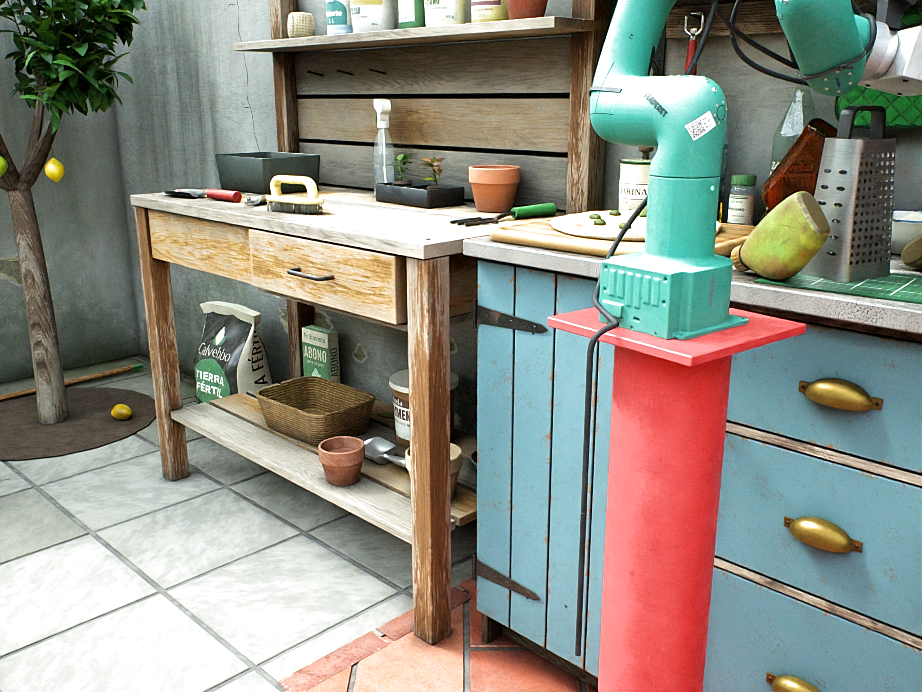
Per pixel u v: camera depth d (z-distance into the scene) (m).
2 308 3.459
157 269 2.443
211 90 3.047
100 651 1.812
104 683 1.713
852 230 1.179
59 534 2.298
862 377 1.158
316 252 1.829
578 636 1.072
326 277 1.788
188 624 1.903
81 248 3.633
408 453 1.988
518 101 2.037
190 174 3.269
